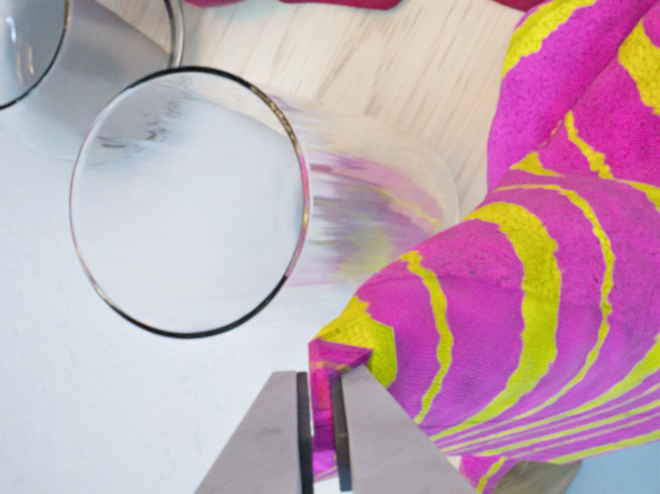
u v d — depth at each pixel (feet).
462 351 0.780
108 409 1.563
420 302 0.772
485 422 0.905
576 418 1.101
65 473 1.579
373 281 0.776
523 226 0.919
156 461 1.533
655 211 1.038
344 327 0.695
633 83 1.287
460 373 0.783
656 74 1.275
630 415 1.220
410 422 0.589
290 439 0.575
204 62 1.554
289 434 0.582
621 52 1.304
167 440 1.530
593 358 0.922
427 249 0.855
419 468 0.528
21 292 1.624
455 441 1.001
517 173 1.247
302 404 0.635
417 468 0.528
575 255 0.919
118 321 1.568
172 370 1.535
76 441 1.577
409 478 0.517
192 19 1.565
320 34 1.500
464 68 1.433
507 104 1.358
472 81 1.428
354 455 0.548
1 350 1.629
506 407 0.879
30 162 1.635
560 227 0.934
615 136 1.299
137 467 1.542
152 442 1.537
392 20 1.469
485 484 1.387
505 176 1.248
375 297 0.754
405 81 1.457
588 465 4.194
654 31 1.268
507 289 0.843
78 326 1.588
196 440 1.516
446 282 0.804
